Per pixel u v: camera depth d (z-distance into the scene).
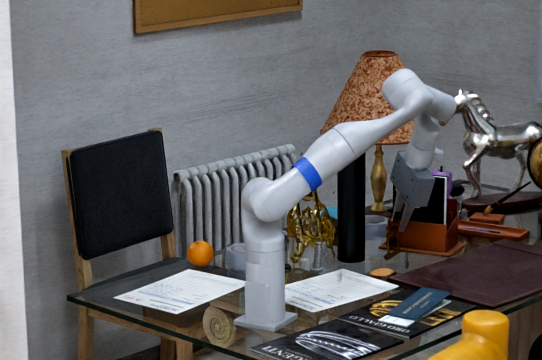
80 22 4.757
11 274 2.455
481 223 4.167
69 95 4.772
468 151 4.335
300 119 5.619
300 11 5.522
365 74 4.127
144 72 4.995
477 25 5.562
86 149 4.579
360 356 3.160
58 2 4.679
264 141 5.490
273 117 5.506
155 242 5.161
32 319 4.808
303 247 3.888
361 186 3.816
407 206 3.807
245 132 5.407
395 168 3.839
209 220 5.159
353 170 3.796
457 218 3.976
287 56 5.509
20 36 4.591
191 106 5.184
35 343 4.834
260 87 5.428
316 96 5.666
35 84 4.664
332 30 5.673
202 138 5.249
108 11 4.836
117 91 4.920
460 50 5.639
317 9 5.590
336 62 5.720
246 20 5.317
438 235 3.917
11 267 2.453
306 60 5.590
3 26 2.363
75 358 4.973
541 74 5.348
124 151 4.690
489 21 5.519
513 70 5.483
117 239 4.681
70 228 4.865
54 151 4.764
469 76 5.632
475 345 2.427
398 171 3.823
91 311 4.620
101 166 4.615
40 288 4.812
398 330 3.318
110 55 4.873
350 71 5.791
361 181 3.813
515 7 5.425
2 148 2.400
